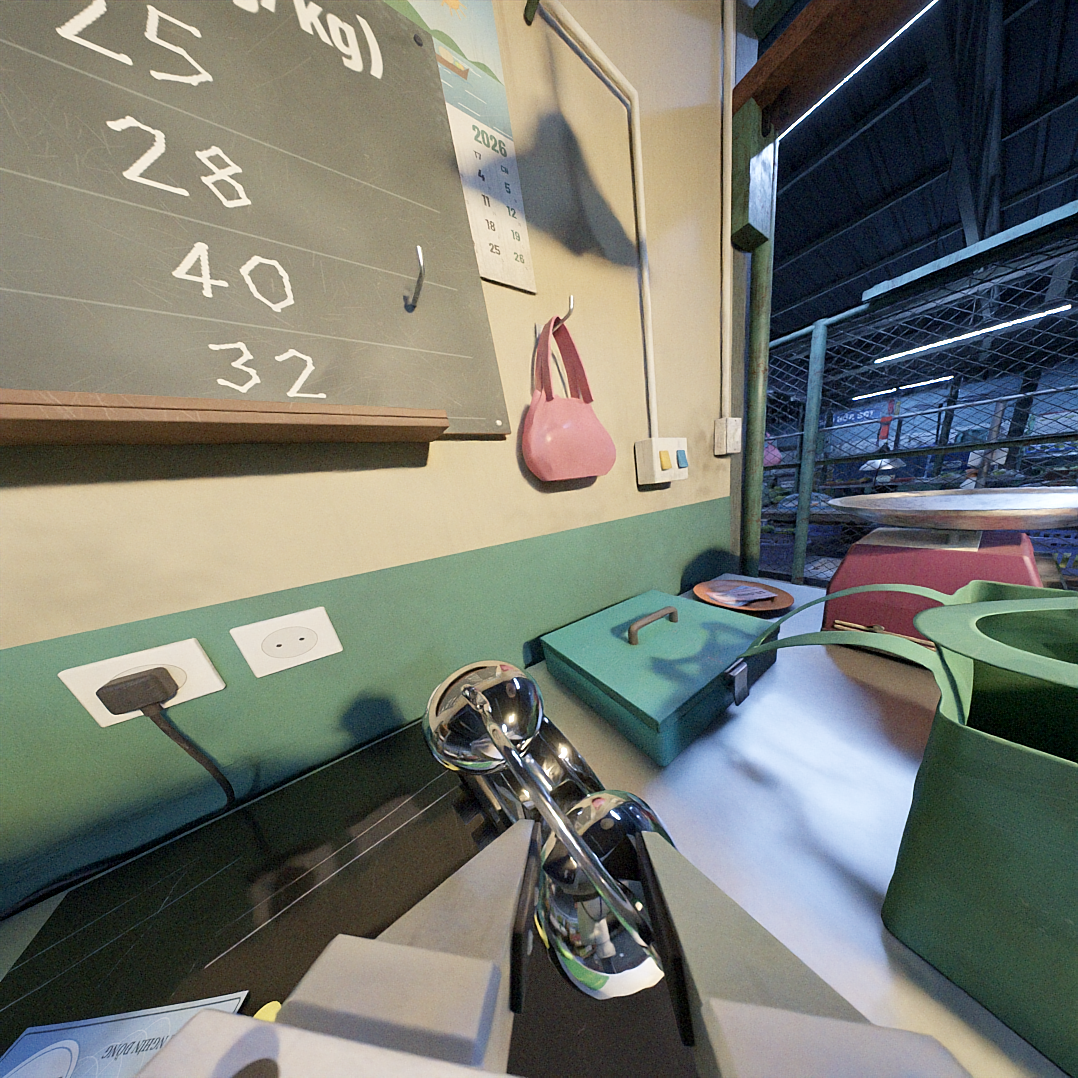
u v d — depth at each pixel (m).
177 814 0.308
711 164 0.594
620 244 0.503
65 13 0.199
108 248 0.222
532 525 0.495
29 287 0.208
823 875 0.211
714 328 0.685
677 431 0.670
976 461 1.298
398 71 0.297
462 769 0.092
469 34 0.335
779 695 0.378
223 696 0.313
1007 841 0.128
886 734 0.310
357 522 0.356
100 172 0.216
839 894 0.201
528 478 0.476
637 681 0.338
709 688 0.326
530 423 0.420
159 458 0.265
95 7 0.205
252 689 0.325
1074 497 0.364
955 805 0.138
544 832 0.089
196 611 0.292
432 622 0.425
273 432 0.258
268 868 0.252
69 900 0.245
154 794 0.296
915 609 0.381
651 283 0.556
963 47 1.553
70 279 0.216
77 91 0.206
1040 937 0.129
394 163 0.306
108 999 0.190
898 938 0.178
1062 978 0.128
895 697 0.355
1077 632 0.229
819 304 4.695
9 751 0.245
